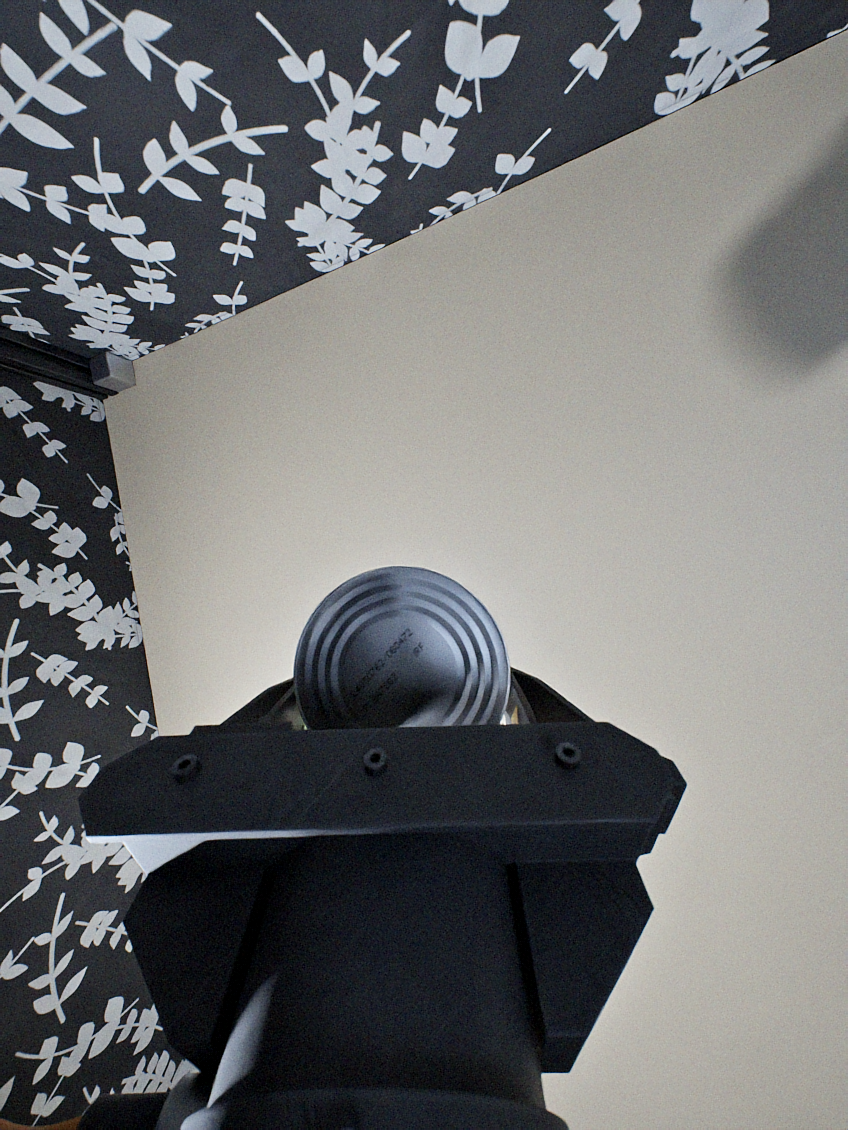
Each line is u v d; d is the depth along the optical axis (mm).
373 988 62
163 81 282
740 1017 388
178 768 77
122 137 312
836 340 326
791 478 342
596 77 317
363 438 477
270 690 140
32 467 532
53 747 516
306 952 68
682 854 394
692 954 398
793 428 339
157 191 356
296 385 503
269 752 82
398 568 138
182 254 424
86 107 291
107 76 276
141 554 622
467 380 429
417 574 137
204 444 562
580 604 408
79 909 522
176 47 266
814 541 340
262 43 269
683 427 366
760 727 364
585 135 360
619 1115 435
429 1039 58
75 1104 498
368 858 78
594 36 291
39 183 337
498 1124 53
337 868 77
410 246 440
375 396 467
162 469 593
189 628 599
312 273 474
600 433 389
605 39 294
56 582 540
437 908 72
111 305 482
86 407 602
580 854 89
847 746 344
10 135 302
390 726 136
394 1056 56
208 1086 73
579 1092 448
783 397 340
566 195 384
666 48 305
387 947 66
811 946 364
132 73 276
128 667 610
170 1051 604
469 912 74
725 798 377
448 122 333
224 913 84
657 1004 412
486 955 70
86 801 74
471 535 441
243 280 470
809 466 338
